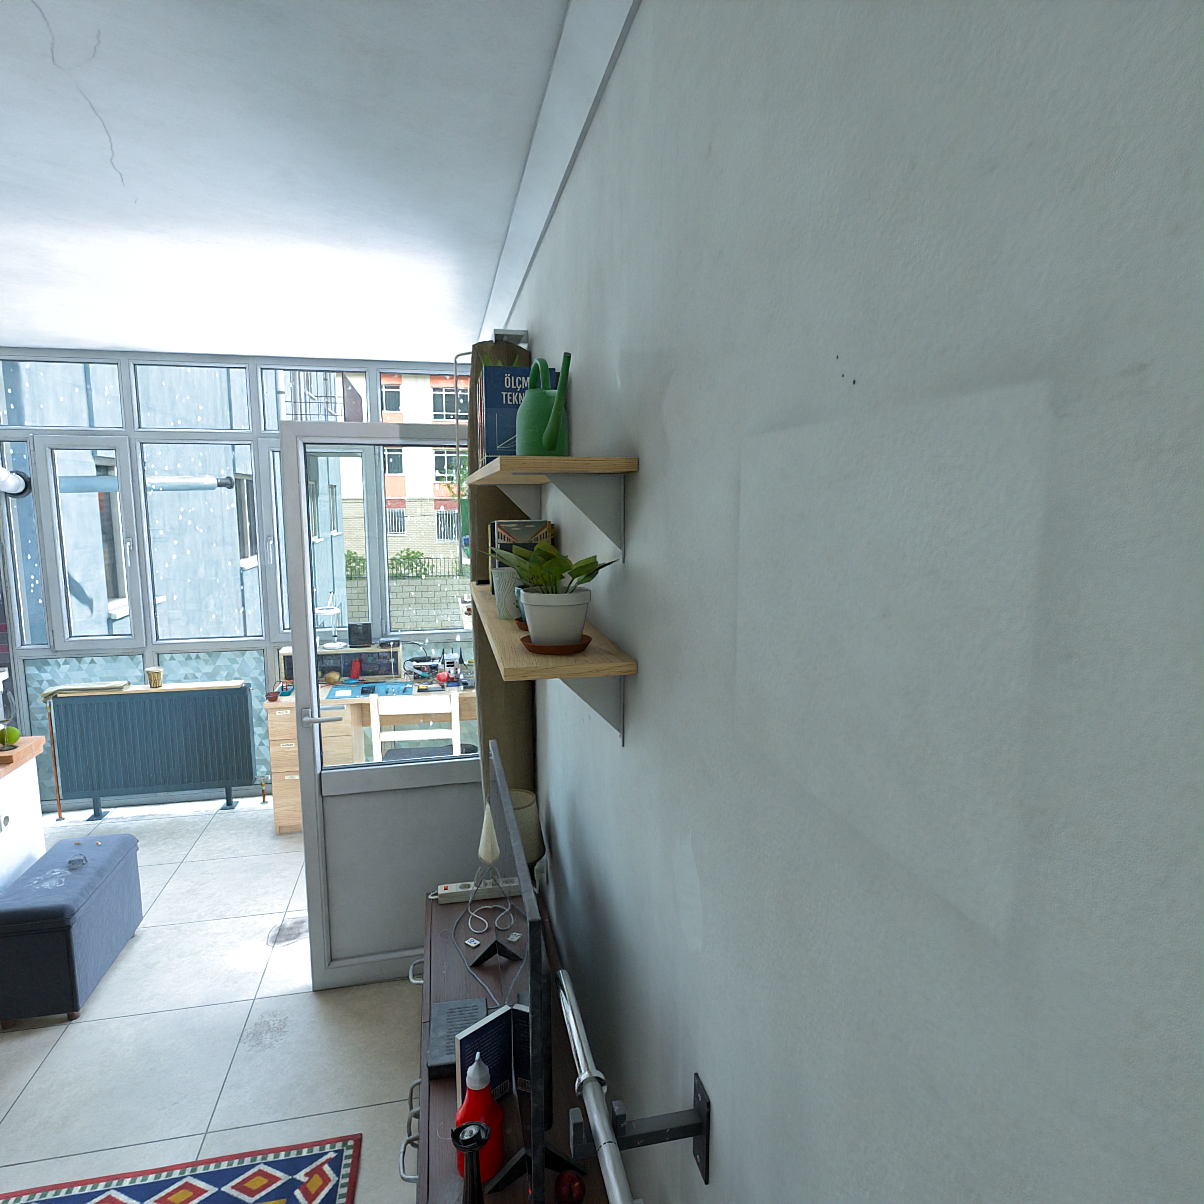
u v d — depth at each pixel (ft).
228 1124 7.201
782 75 2.220
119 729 13.907
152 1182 6.563
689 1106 3.401
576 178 5.313
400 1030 8.478
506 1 4.021
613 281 4.336
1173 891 1.099
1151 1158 1.146
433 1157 4.961
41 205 6.820
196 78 4.756
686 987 3.392
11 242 7.807
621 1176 2.818
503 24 4.217
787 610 2.295
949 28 1.511
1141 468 1.129
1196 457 1.047
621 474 4.204
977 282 1.456
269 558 14.402
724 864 2.881
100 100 5.017
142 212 6.993
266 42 4.381
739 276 2.573
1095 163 1.191
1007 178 1.372
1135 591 1.145
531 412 4.297
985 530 1.456
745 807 2.662
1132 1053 1.173
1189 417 1.055
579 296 5.335
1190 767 1.069
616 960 4.804
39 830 10.188
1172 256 1.072
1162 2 1.074
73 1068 7.905
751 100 2.435
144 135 5.505
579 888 6.075
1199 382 1.040
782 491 2.304
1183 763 1.079
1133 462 1.142
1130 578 1.153
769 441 2.382
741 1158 2.799
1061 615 1.283
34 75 4.717
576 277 5.423
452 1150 5.015
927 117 1.585
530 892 4.393
